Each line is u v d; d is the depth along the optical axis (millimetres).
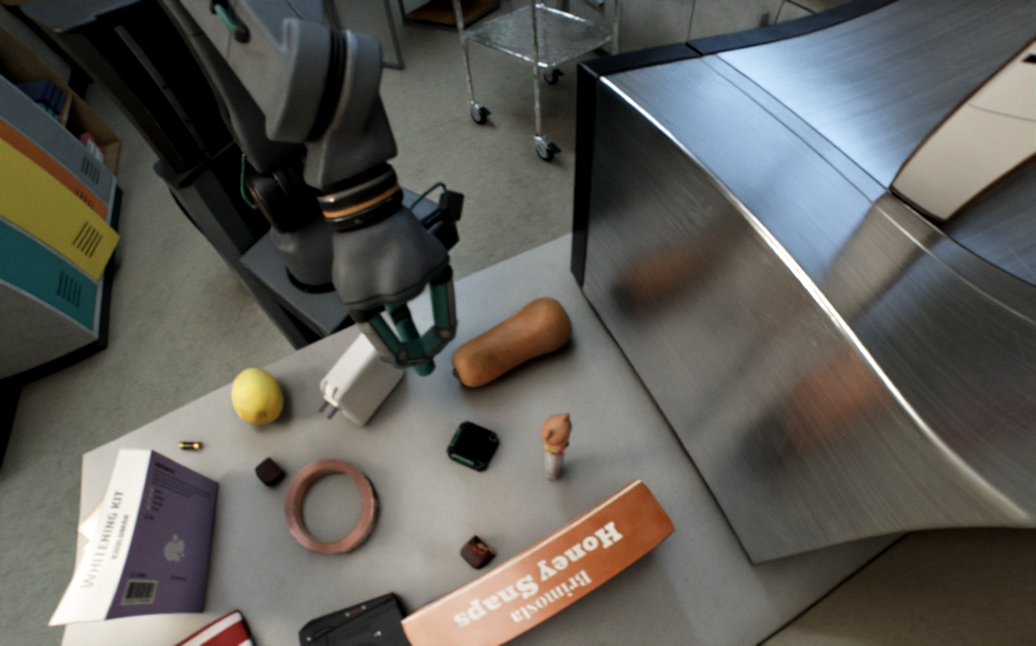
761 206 249
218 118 649
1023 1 344
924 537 375
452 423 511
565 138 2087
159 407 1570
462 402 522
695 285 332
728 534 426
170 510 399
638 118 303
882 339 202
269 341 1672
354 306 342
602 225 435
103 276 1846
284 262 810
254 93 281
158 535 376
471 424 497
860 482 227
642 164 327
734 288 289
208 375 1622
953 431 175
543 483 472
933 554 337
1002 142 200
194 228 2041
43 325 1501
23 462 1493
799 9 1200
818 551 403
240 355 1653
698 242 306
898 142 275
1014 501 160
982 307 205
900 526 208
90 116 2416
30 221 1519
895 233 234
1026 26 326
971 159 210
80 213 1704
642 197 348
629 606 404
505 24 1861
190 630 409
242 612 418
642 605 403
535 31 1502
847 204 248
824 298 217
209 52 414
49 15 478
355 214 317
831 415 237
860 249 230
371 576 436
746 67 328
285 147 577
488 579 331
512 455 489
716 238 285
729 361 327
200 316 1764
